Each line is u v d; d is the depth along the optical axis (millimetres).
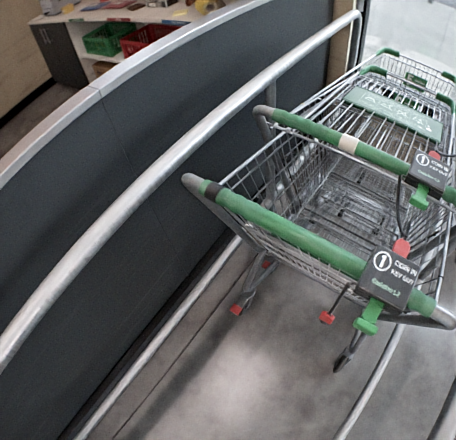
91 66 2320
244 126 1135
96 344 963
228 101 691
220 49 795
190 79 768
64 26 1865
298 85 1353
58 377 838
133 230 883
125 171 744
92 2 1926
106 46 1928
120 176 737
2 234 502
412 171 502
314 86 1524
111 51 1962
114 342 1060
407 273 404
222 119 676
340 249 463
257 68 1003
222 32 760
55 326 748
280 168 939
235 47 844
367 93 844
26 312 446
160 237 1023
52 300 478
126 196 560
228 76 896
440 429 313
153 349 964
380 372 862
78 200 653
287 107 1371
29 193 526
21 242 554
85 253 512
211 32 726
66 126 526
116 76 566
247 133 1181
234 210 529
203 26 680
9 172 458
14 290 579
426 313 402
